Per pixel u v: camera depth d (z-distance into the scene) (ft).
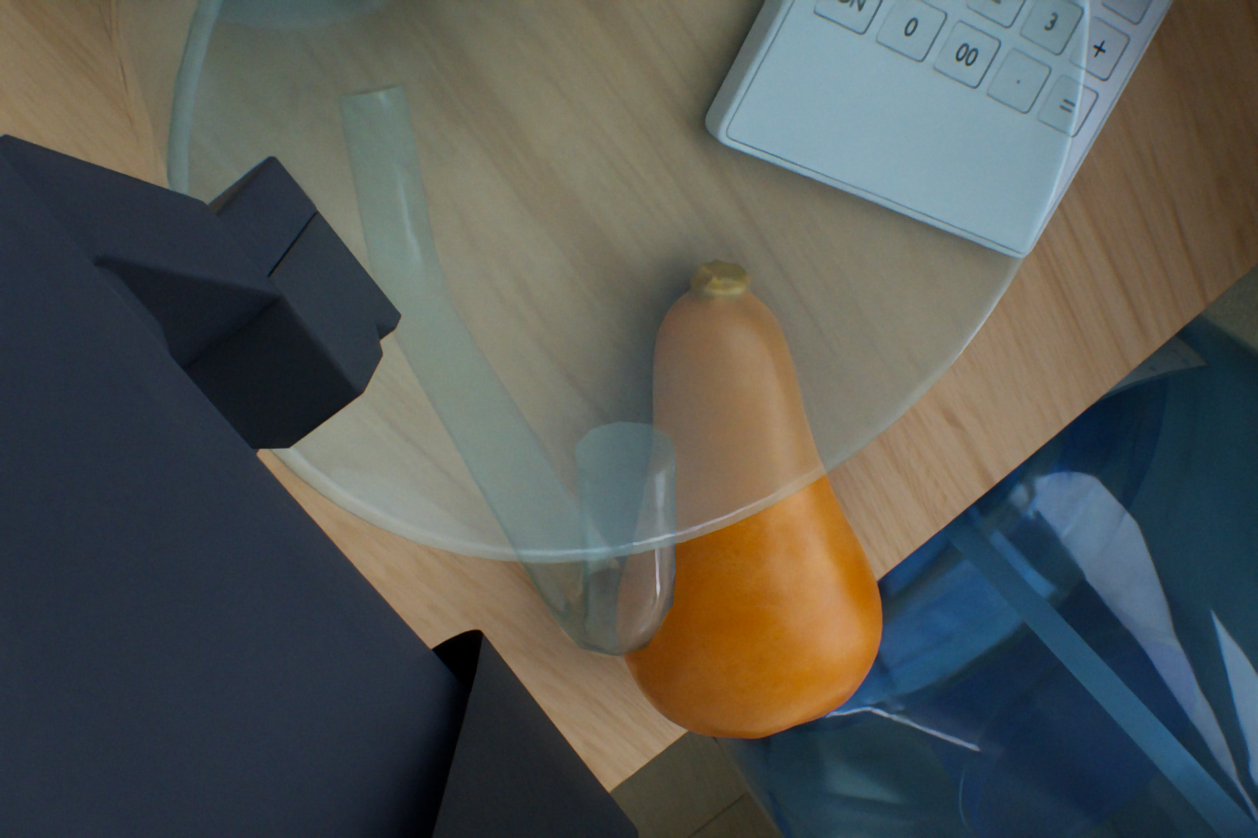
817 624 1.254
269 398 0.324
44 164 0.251
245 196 0.323
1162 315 1.544
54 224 0.199
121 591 0.166
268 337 0.318
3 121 0.973
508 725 0.218
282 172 0.348
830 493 1.286
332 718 0.187
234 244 0.306
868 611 1.293
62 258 0.194
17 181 0.196
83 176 0.262
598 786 0.240
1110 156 1.397
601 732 1.524
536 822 0.203
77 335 0.185
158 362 0.202
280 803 0.169
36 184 0.245
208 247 0.293
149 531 0.176
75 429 0.174
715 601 1.247
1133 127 1.390
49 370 0.176
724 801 6.067
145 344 0.202
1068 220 1.418
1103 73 1.303
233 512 0.194
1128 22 1.282
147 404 0.190
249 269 0.305
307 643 0.192
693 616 1.255
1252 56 1.406
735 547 1.242
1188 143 1.431
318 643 0.194
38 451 0.166
